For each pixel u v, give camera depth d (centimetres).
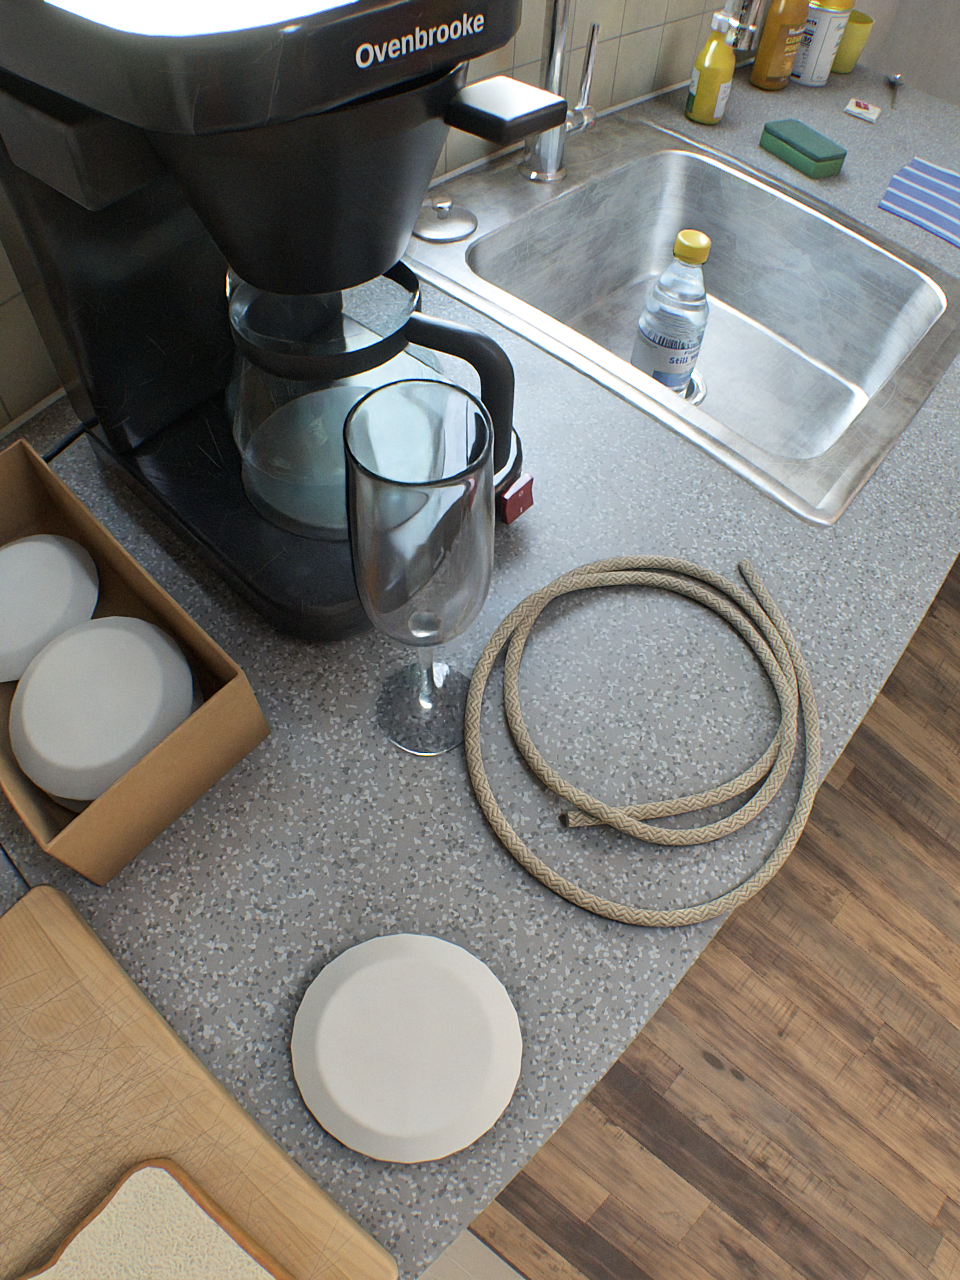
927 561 52.4
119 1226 28.6
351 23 20.5
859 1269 99.7
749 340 89.6
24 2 21.0
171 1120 32.3
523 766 43.9
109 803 35.2
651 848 41.8
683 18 83.3
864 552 52.5
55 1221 29.4
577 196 75.0
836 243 76.9
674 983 38.3
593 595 49.6
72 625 45.0
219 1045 35.8
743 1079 115.3
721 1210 104.8
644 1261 101.0
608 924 39.7
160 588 40.3
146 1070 33.3
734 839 42.1
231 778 42.8
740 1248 101.7
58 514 51.0
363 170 26.7
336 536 45.6
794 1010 120.9
